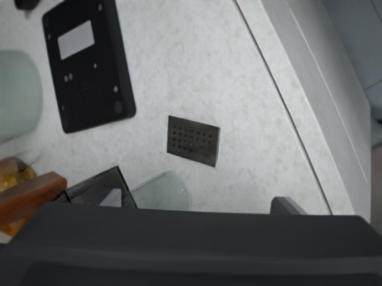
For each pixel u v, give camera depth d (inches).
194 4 11.23
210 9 10.99
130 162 13.92
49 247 2.67
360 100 27.55
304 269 2.68
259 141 11.06
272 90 10.53
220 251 2.81
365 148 18.15
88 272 2.57
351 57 39.64
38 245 2.67
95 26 12.59
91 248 2.71
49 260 2.62
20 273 2.65
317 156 10.34
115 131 14.00
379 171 31.57
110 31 12.30
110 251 2.70
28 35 15.74
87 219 3.20
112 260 2.66
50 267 2.57
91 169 15.15
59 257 2.64
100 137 14.49
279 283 2.57
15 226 16.32
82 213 3.31
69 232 2.93
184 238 2.99
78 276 2.50
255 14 10.43
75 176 15.81
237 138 11.42
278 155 10.84
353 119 18.18
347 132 14.53
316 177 10.73
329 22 33.16
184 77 11.95
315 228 3.26
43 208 3.34
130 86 12.83
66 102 14.13
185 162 12.61
